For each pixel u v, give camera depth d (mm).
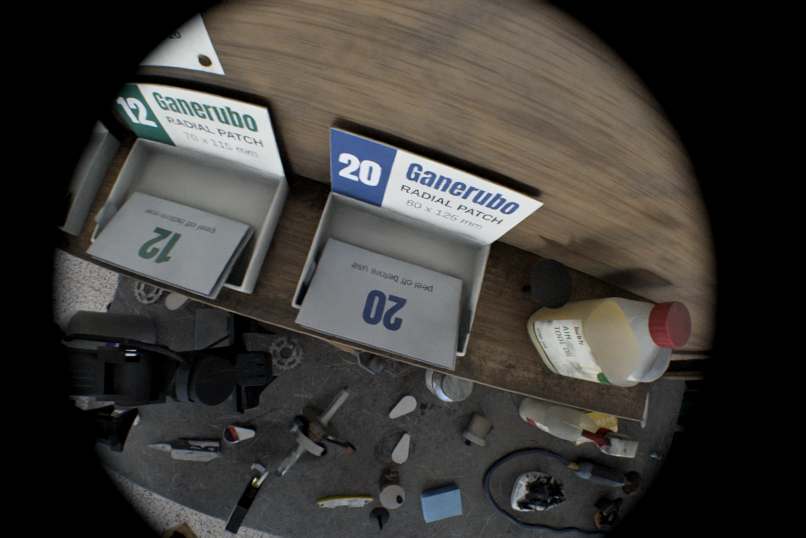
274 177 246
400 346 226
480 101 135
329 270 240
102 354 282
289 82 156
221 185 254
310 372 586
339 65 136
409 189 214
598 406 280
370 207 253
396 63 127
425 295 250
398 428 595
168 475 522
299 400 577
